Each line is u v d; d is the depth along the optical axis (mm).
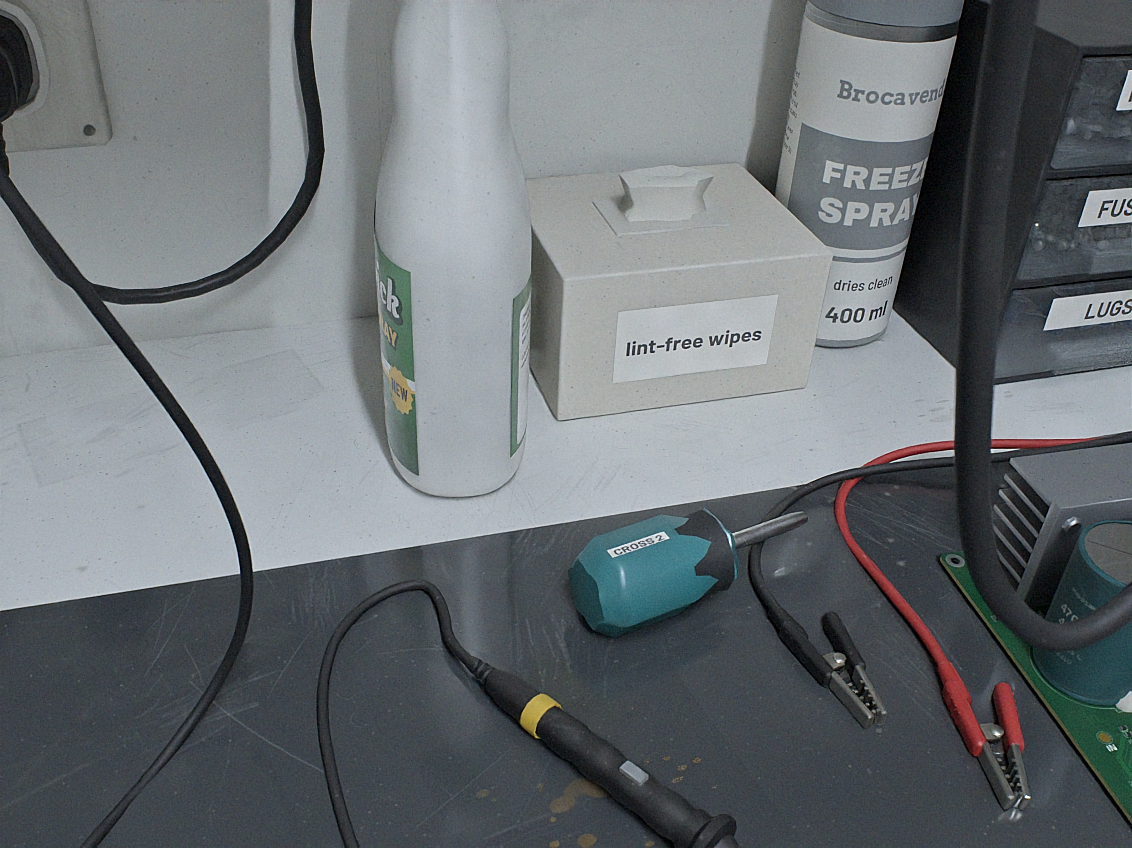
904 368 522
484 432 408
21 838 299
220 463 442
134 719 334
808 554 409
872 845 309
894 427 482
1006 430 483
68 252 482
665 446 463
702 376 481
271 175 488
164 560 395
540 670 358
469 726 338
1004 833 313
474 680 353
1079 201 537
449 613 371
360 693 347
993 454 424
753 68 524
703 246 461
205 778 318
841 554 409
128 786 314
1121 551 335
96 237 482
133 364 251
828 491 440
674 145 536
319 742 328
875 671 363
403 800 315
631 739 336
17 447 444
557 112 509
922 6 438
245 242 503
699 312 460
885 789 325
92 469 435
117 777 317
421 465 417
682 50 508
